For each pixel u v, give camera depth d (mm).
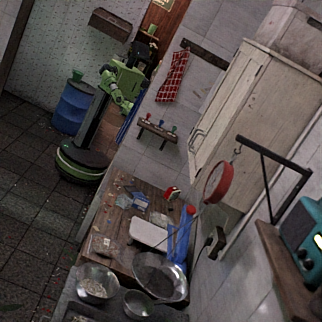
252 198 1709
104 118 5834
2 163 3513
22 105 4807
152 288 1539
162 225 2355
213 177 1455
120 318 1618
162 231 2188
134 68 3637
